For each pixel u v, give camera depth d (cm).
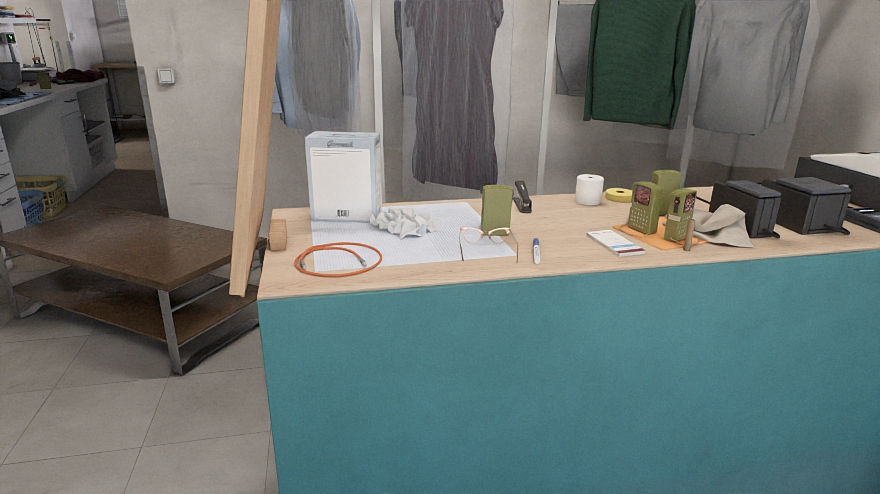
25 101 398.9
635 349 140.7
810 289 145.8
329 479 135.2
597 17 290.2
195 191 348.3
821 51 342.7
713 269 136.9
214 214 355.7
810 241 150.3
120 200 488.5
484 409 137.5
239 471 196.6
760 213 149.2
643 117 293.2
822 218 154.1
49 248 266.8
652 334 140.1
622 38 285.3
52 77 521.4
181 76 324.1
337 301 119.1
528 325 131.4
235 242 112.5
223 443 209.5
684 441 156.0
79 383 242.9
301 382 124.2
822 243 149.0
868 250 146.4
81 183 489.6
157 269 245.8
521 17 352.1
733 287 140.2
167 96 326.2
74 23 677.4
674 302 138.0
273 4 116.7
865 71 316.4
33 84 491.1
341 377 125.9
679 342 142.9
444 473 142.0
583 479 153.0
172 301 279.2
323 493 136.3
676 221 144.8
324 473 134.3
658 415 150.4
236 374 250.4
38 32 738.7
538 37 358.7
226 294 287.0
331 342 122.3
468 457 141.8
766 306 144.7
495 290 126.2
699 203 181.3
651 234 152.7
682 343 143.2
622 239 147.3
